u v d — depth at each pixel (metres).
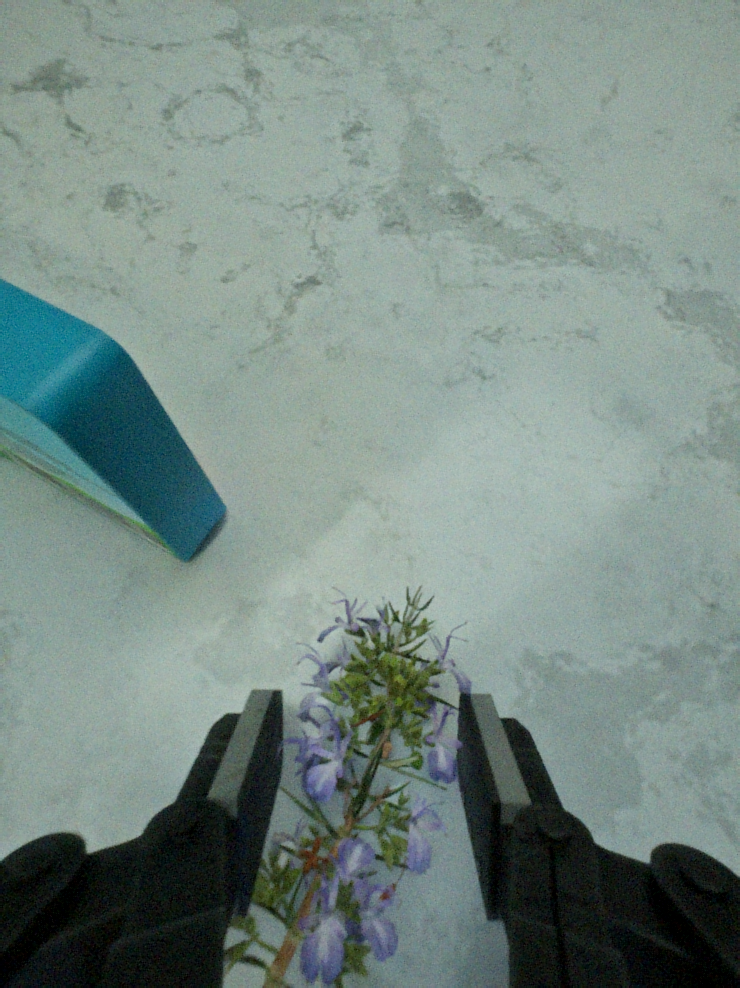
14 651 0.154
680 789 0.137
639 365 0.190
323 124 0.246
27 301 0.104
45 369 0.097
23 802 0.139
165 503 0.135
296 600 0.158
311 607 0.157
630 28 0.266
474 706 0.126
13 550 0.166
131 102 0.253
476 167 0.233
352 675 0.131
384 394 0.187
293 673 0.150
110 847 0.094
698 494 0.170
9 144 0.241
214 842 0.088
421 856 0.115
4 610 0.159
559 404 0.184
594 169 0.231
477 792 0.111
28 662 0.153
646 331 0.196
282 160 0.237
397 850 0.119
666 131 0.239
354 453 0.178
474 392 0.187
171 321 0.202
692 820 0.135
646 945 0.083
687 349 0.192
